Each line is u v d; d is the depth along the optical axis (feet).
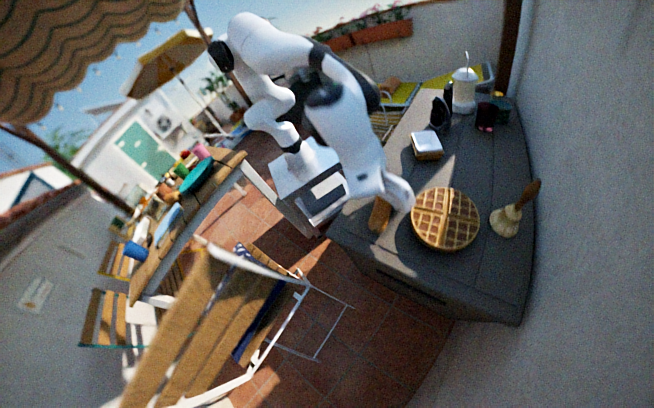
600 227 0.289
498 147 1.334
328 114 0.720
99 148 6.833
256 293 0.997
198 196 1.812
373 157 0.932
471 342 1.124
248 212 5.251
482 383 0.626
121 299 1.800
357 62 5.229
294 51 0.894
